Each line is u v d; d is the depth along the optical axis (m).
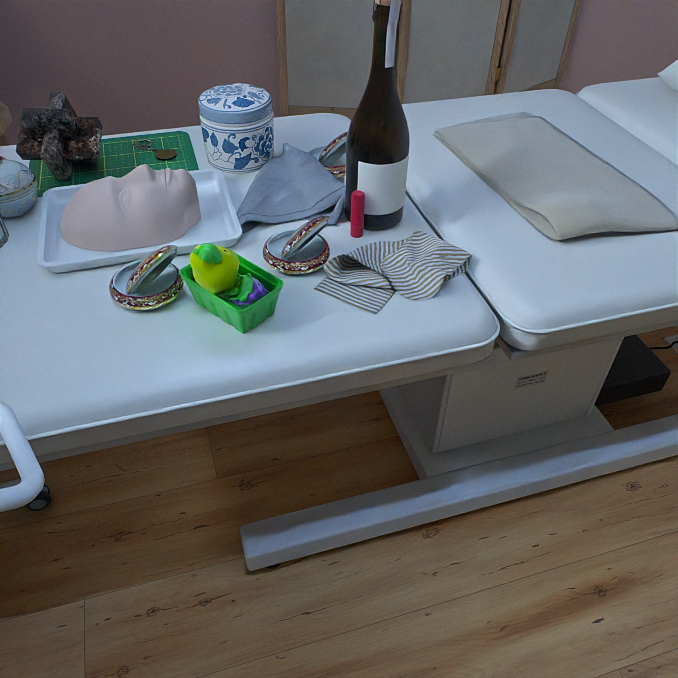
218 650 1.075
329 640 1.091
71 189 0.955
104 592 1.146
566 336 0.826
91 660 1.059
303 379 0.730
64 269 0.824
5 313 0.768
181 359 0.718
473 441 1.306
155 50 2.131
